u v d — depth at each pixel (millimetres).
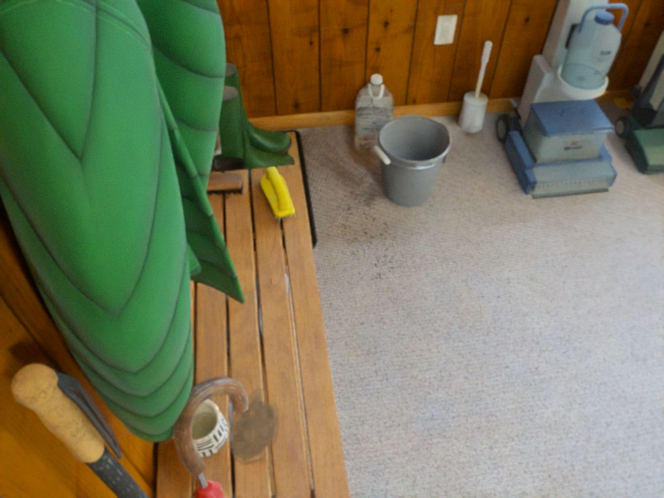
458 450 1545
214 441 1048
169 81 725
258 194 1522
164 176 475
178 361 606
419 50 2199
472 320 1806
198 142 824
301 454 1088
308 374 1194
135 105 436
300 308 1297
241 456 1085
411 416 1606
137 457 993
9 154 405
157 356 537
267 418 1133
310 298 1314
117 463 598
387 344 1751
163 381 601
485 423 1593
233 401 811
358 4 2020
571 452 1539
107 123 408
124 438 931
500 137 2317
